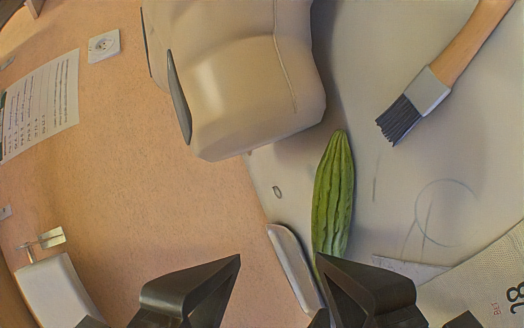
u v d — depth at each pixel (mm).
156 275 298
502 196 54
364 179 151
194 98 109
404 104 94
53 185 244
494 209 59
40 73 239
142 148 329
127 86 330
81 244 252
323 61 145
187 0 80
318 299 267
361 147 144
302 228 273
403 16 75
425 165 100
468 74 58
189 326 58
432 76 72
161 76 183
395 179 124
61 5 253
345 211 155
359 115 136
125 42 335
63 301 121
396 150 117
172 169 344
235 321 331
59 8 251
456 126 75
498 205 56
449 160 84
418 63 82
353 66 123
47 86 250
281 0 89
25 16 182
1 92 172
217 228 356
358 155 150
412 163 109
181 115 133
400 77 96
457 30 52
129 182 311
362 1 92
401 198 123
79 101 285
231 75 100
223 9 83
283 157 254
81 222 260
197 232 342
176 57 105
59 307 115
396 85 101
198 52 97
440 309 89
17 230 181
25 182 211
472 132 67
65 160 263
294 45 110
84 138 285
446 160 86
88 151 286
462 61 54
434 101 76
